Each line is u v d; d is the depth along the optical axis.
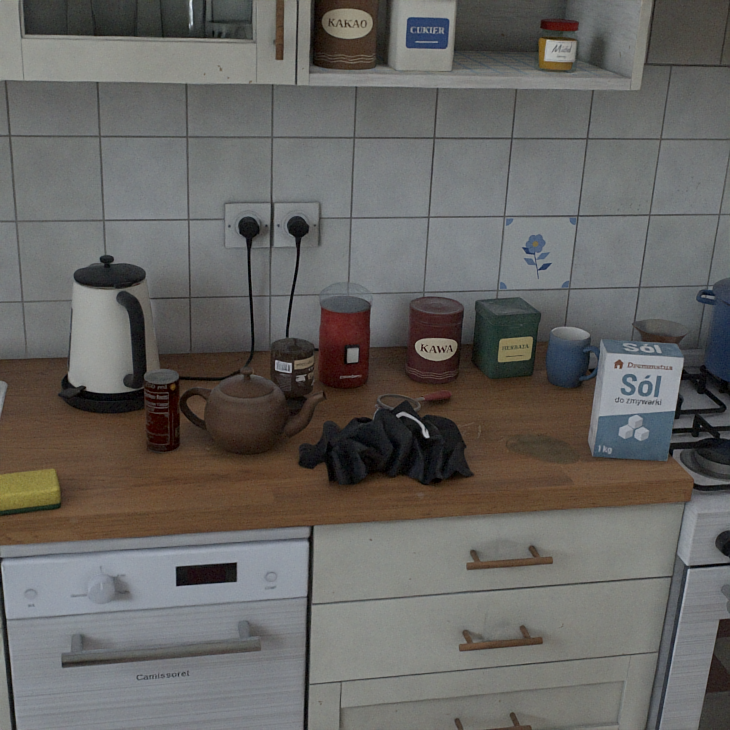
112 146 1.957
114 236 2.019
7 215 1.967
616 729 1.940
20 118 1.909
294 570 1.679
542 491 1.697
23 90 1.893
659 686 1.926
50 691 1.681
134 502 1.603
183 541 1.630
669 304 2.297
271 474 1.698
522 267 2.200
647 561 1.812
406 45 1.712
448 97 2.041
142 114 1.946
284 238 2.073
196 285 2.084
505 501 1.691
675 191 2.202
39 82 1.893
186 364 2.079
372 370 2.092
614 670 1.887
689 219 2.232
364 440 1.700
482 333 2.086
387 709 1.834
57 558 1.597
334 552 1.688
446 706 1.856
